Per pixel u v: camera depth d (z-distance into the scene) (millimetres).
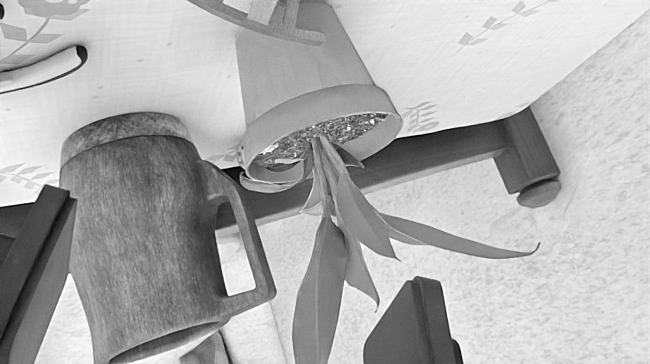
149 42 407
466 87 672
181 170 475
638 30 752
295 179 443
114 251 438
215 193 480
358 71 388
